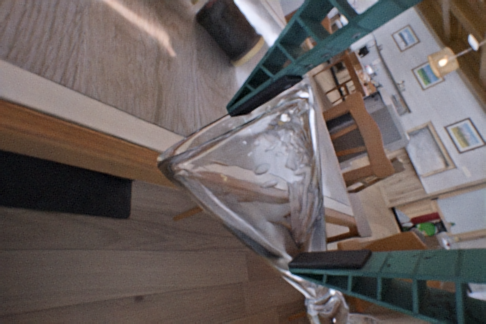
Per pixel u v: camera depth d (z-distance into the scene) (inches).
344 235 75.63
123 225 38.52
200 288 45.09
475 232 209.41
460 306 2.58
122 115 9.47
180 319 39.93
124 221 38.88
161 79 11.86
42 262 29.41
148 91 10.90
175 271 42.49
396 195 246.68
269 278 61.68
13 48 7.30
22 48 7.49
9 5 7.69
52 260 30.19
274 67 3.70
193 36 15.74
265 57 3.48
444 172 228.99
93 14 10.09
